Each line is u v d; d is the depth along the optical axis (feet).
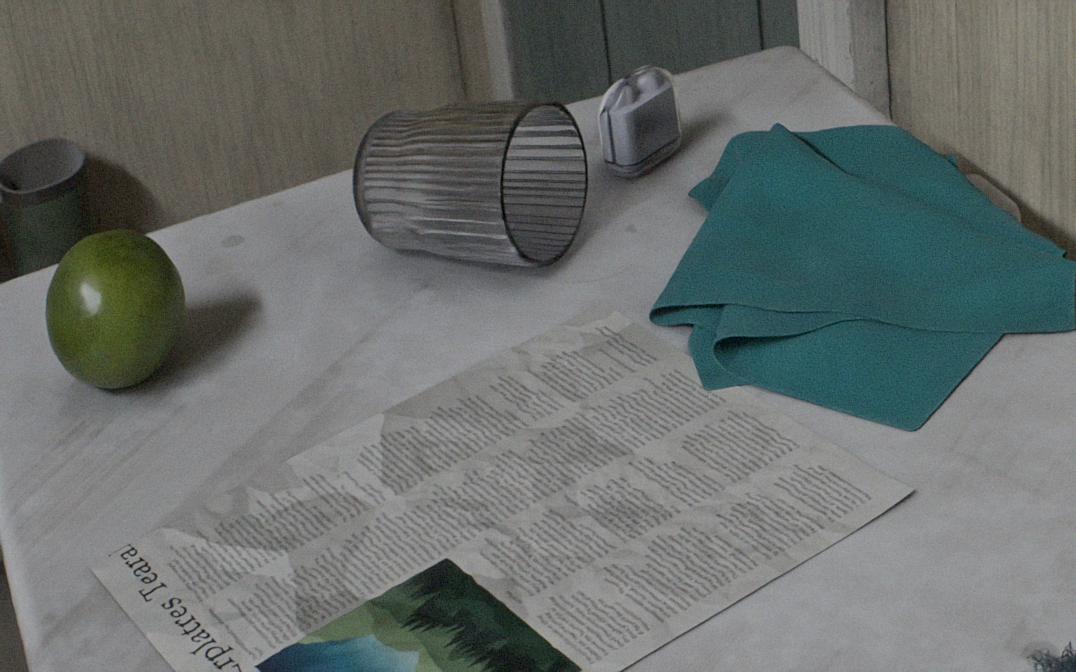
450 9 8.178
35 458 2.762
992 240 3.109
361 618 2.470
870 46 4.541
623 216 3.312
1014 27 4.031
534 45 6.871
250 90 7.846
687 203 3.343
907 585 2.530
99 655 2.404
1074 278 3.039
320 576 2.538
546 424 2.817
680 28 5.490
